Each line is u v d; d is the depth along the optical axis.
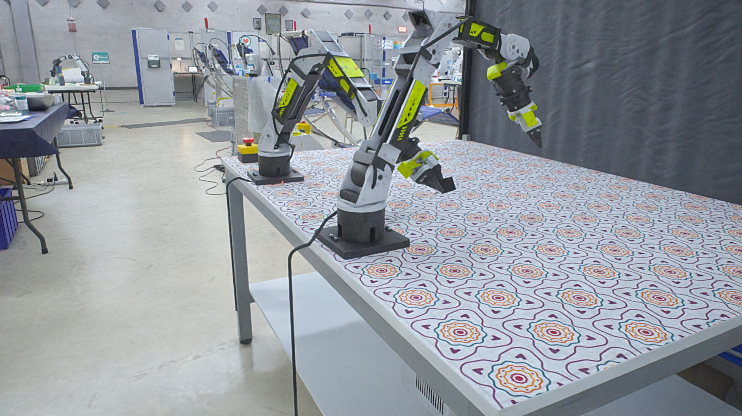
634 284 0.809
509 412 0.524
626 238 1.022
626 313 0.715
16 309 2.229
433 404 1.239
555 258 0.914
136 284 2.497
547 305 0.737
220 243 3.066
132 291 2.421
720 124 1.295
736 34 1.233
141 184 4.468
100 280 2.535
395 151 0.952
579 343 0.638
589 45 1.628
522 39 1.105
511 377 0.568
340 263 0.882
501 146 2.064
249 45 12.094
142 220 3.481
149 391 1.694
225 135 7.255
